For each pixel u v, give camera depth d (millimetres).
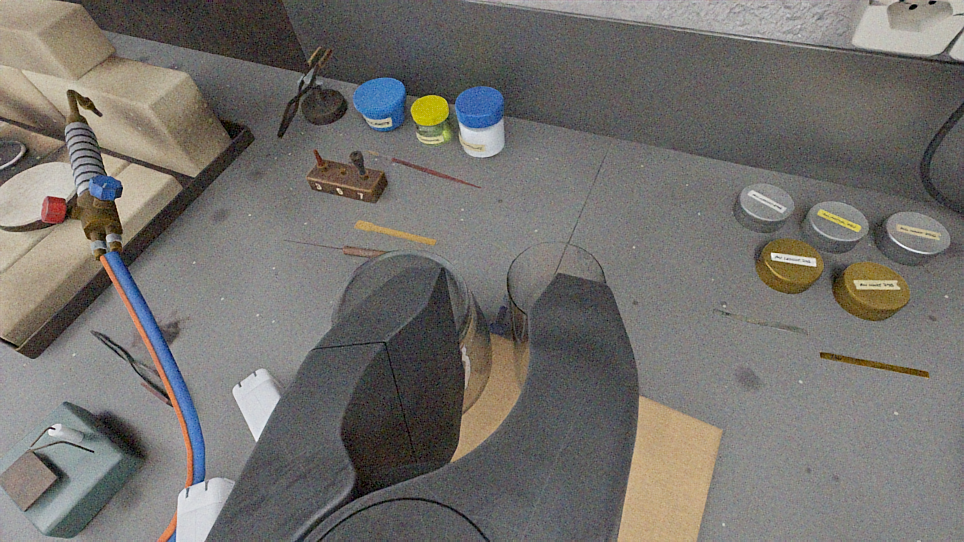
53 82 574
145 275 543
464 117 553
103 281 530
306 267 529
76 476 387
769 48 452
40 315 497
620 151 589
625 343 117
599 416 97
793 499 364
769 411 401
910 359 416
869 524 351
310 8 639
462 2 542
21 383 478
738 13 447
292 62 735
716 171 557
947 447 375
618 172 569
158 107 534
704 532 357
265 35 713
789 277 447
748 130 523
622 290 478
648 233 515
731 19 453
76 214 367
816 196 524
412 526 84
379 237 545
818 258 455
